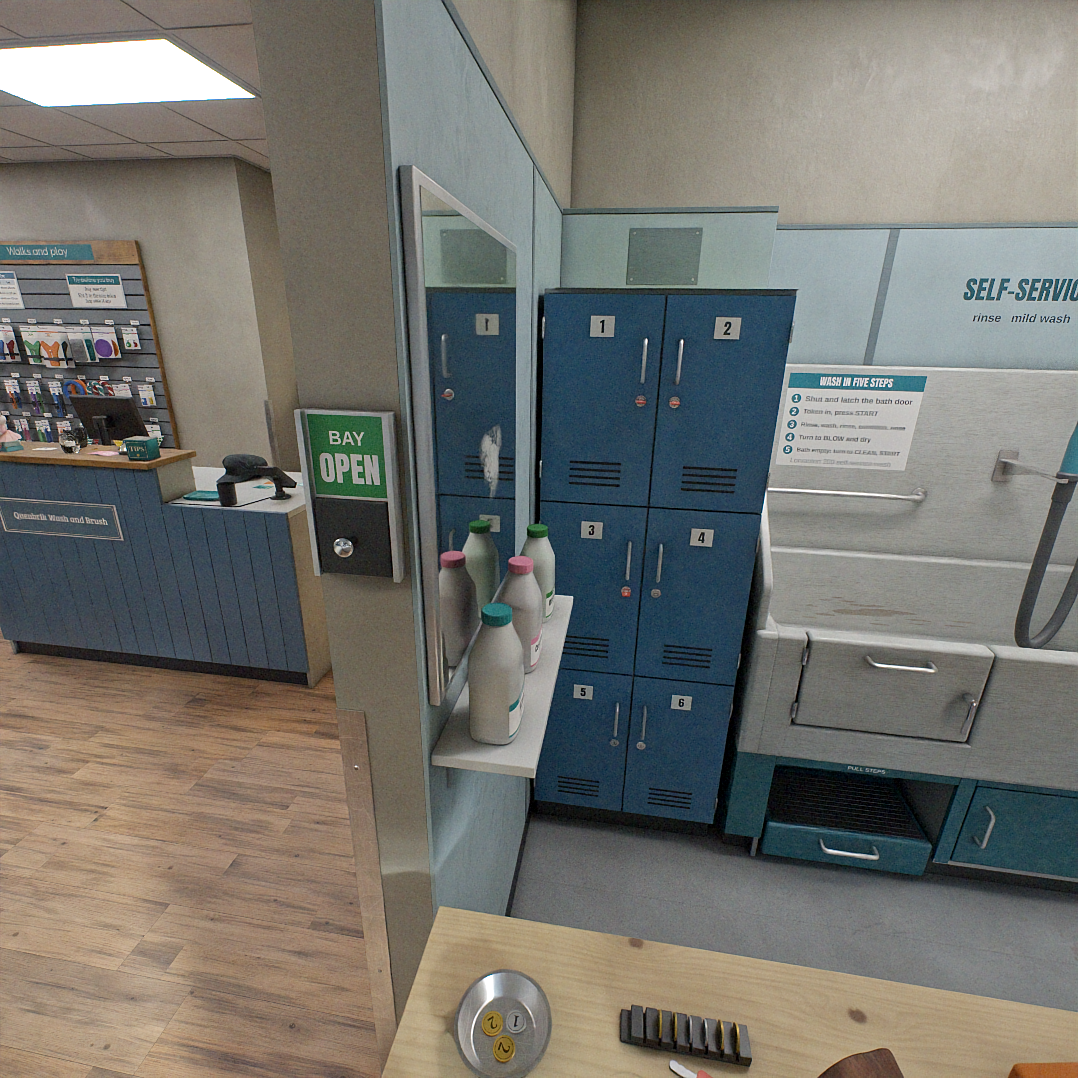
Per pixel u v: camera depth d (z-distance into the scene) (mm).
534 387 1458
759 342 1369
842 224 1895
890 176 1840
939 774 1646
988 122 1757
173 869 1801
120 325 4098
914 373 1977
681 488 1515
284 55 525
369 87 523
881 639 1563
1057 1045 629
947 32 1702
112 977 1499
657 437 1482
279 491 2607
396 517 645
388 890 883
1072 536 2073
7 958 1539
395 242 565
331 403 631
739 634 1631
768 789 1767
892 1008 661
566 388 1477
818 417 2073
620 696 1763
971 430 2009
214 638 2691
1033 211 1812
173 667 2846
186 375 4183
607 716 1795
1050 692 1511
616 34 1828
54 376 4320
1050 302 1879
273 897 1718
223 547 2511
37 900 1696
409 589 696
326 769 2224
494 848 1343
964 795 1667
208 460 4391
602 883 1782
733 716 1813
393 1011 982
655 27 1807
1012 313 1906
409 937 912
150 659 2852
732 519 1523
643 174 1945
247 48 2243
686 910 1703
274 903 1700
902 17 1707
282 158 555
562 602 1251
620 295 1383
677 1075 598
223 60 2347
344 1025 1405
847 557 2184
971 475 2058
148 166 3731
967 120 1763
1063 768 1577
